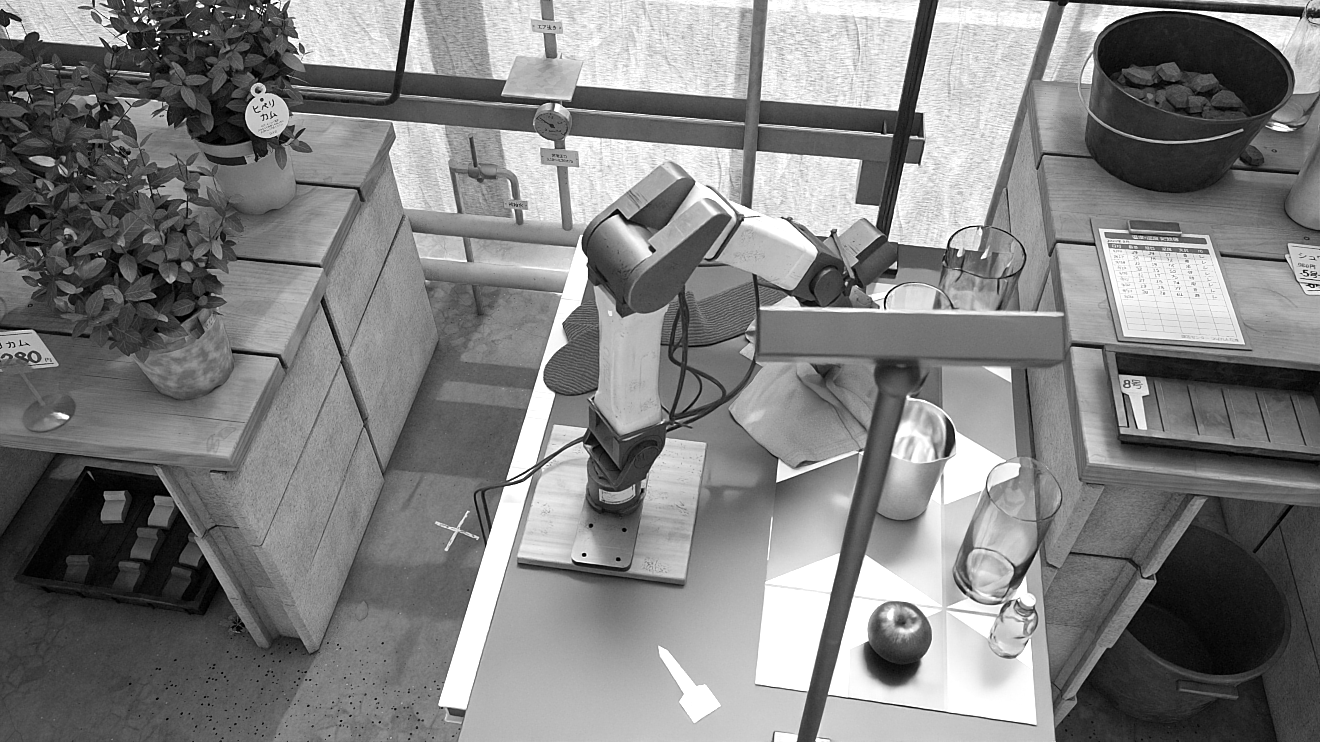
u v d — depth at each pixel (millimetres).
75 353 1629
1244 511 2066
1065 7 1927
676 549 1263
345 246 1879
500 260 2636
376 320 2058
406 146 2378
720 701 1158
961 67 2061
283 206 1845
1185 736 1868
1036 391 1575
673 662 1185
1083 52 1996
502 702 1157
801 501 1320
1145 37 1631
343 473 1980
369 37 2174
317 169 1909
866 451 690
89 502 2171
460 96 2184
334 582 2003
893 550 1275
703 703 1154
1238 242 1506
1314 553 1793
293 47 1664
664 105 2134
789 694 1163
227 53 1533
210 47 1599
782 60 2088
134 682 1934
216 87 1528
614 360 1104
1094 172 1605
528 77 1863
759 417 1395
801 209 2359
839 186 2300
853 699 1159
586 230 1035
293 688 1926
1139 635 1985
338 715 1893
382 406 2163
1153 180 1559
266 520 1682
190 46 1607
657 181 1027
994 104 2101
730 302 1536
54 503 2180
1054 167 1613
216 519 1685
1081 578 1485
